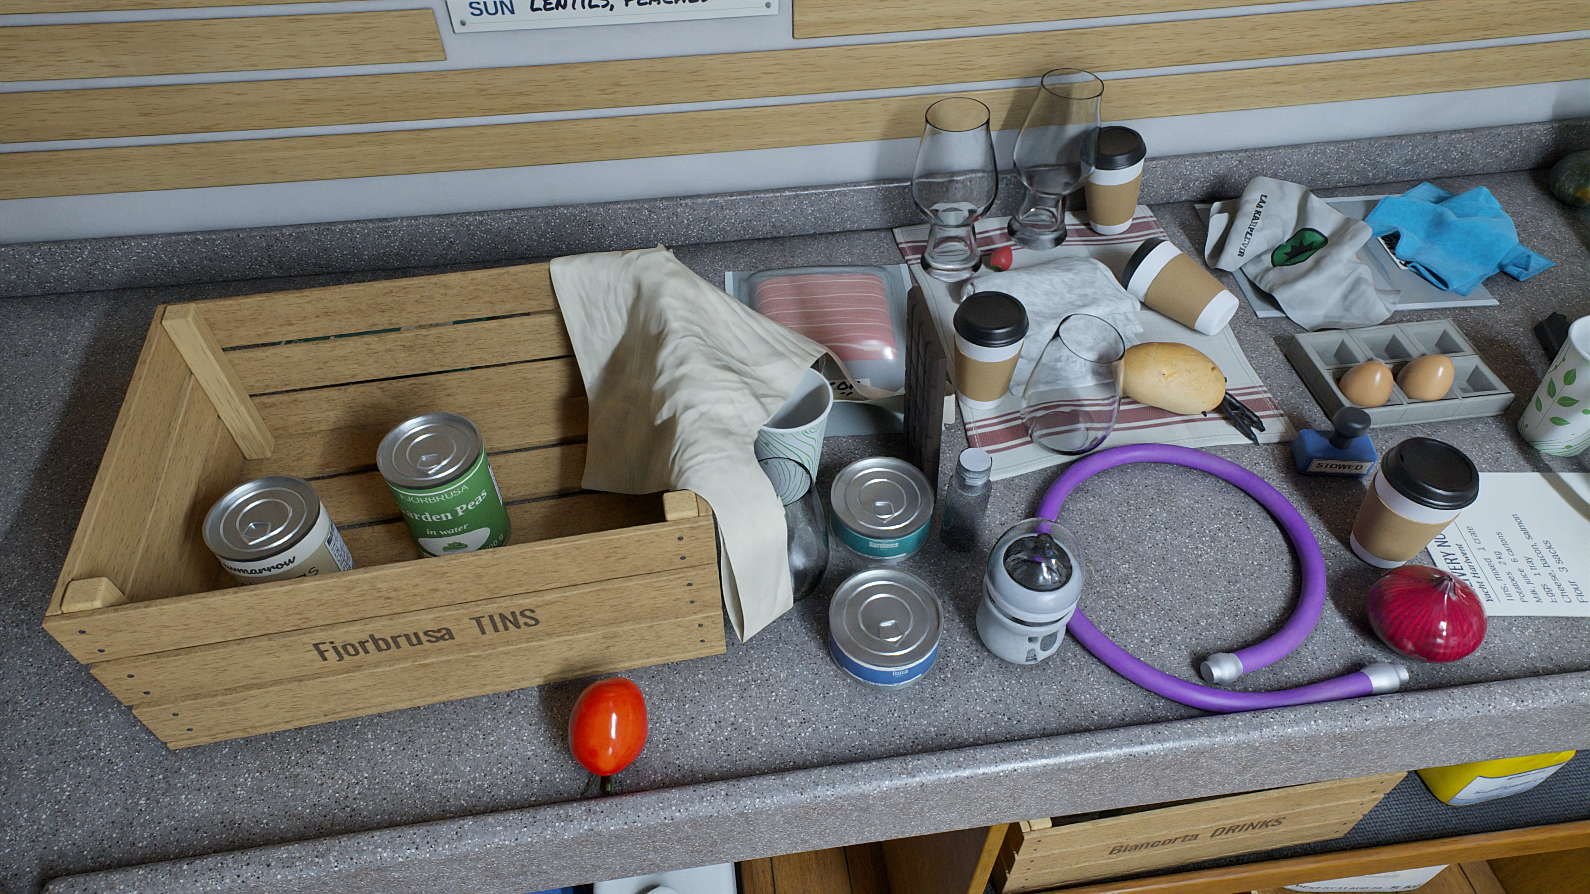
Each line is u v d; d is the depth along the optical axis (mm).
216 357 822
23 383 980
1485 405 937
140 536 717
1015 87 1056
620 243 1114
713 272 1099
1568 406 880
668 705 751
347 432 927
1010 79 1050
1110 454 896
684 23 959
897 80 1028
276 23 907
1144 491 890
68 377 986
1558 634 795
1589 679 736
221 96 948
